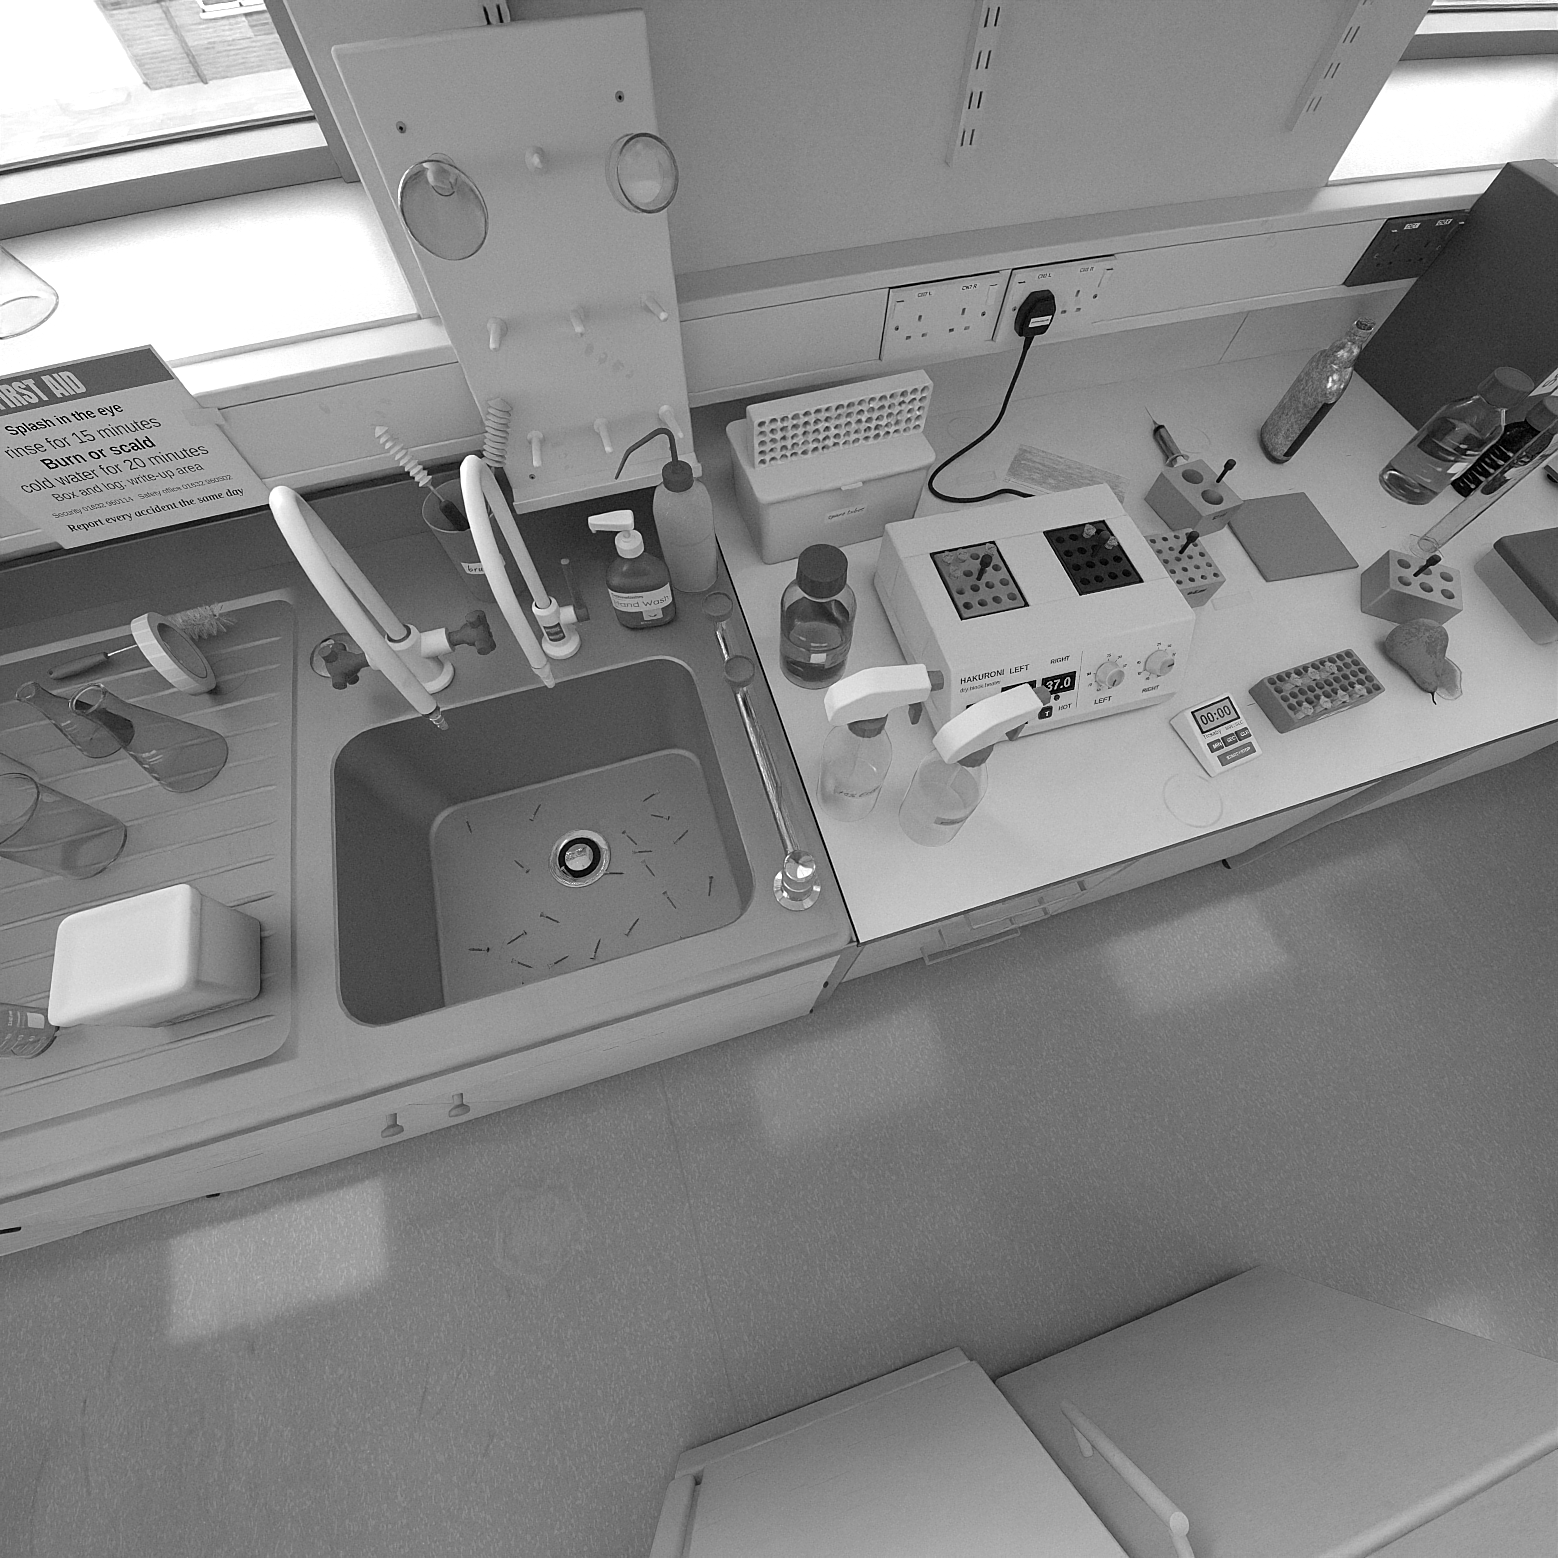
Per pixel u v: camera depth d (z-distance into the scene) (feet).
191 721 2.640
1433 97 3.336
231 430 2.331
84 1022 1.849
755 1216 4.425
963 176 2.477
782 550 2.918
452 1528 3.722
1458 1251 4.337
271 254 2.531
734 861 2.939
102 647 2.793
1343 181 2.902
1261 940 5.241
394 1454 3.862
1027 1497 2.576
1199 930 5.272
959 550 2.543
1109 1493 2.719
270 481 2.531
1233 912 5.336
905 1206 4.457
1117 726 2.655
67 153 2.702
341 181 2.777
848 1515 2.820
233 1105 2.034
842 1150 4.598
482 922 3.018
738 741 2.600
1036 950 5.197
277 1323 4.126
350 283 2.442
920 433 2.778
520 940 2.986
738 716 2.647
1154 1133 4.652
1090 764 2.581
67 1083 2.068
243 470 2.454
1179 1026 4.961
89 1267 4.224
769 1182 4.511
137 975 1.875
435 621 2.834
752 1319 4.181
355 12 1.684
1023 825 2.470
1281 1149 4.608
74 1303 4.137
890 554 2.618
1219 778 2.561
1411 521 3.169
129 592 2.850
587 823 3.228
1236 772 2.573
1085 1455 2.992
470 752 2.944
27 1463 3.781
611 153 1.872
